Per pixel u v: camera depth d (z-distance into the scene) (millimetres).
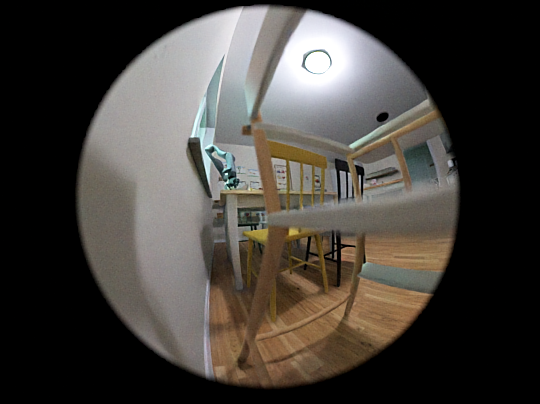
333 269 862
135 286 75
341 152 306
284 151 502
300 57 882
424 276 100
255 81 152
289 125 2417
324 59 818
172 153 269
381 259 729
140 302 69
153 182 180
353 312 331
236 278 722
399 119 148
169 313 127
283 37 60
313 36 536
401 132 141
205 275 698
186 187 455
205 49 211
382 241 1131
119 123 58
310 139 250
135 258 98
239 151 3044
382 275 219
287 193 521
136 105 76
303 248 1677
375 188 1713
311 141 258
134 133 95
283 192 937
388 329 130
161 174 216
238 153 3024
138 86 60
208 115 1563
